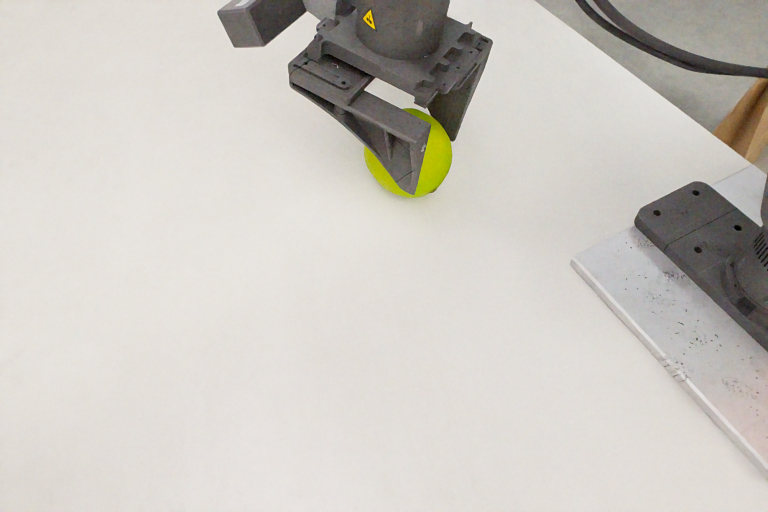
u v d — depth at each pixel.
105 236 0.463
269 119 0.540
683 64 0.316
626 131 0.514
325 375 0.385
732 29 1.767
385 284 0.427
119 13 0.657
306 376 0.385
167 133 0.533
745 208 0.444
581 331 0.398
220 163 0.508
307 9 0.389
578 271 0.423
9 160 0.519
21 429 0.370
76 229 0.468
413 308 0.414
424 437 0.358
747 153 1.285
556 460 0.347
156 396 0.381
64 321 0.417
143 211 0.477
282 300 0.421
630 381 0.375
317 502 0.338
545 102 0.541
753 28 1.767
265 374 0.387
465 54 0.384
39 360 0.399
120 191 0.492
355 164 0.501
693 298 0.399
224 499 0.341
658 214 0.435
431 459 0.350
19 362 0.399
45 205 0.485
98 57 0.608
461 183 0.484
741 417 0.349
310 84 0.373
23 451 0.362
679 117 0.523
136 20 0.647
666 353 0.375
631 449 0.350
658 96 0.541
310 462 0.352
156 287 0.432
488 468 0.346
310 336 0.403
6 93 0.577
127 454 0.359
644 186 0.475
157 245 0.456
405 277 0.430
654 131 0.513
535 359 0.387
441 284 0.425
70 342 0.407
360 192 0.482
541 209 0.464
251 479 0.347
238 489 0.344
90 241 0.460
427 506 0.335
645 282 0.408
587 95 0.545
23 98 0.571
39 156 0.521
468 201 0.472
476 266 0.433
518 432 0.358
